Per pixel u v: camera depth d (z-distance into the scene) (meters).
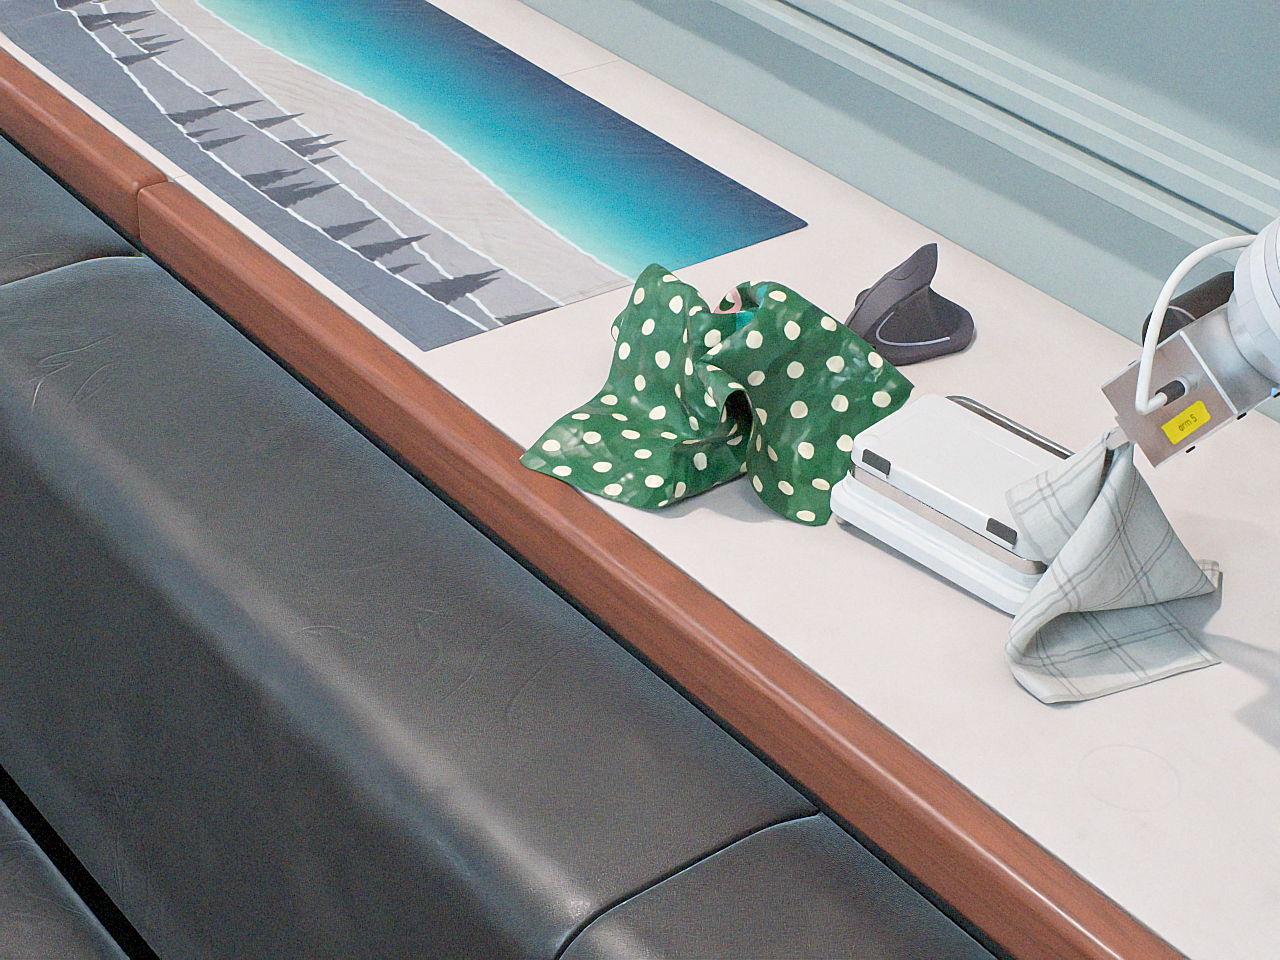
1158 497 1.576
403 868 1.376
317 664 1.465
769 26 1.939
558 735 1.407
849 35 1.892
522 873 1.315
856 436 1.506
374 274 1.787
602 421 1.602
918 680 1.394
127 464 1.642
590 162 1.971
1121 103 1.692
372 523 1.589
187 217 1.847
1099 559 1.379
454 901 1.340
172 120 2.001
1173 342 1.242
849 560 1.496
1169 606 1.470
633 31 2.140
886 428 1.515
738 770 1.394
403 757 1.395
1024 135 1.746
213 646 1.520
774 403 1.569
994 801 1.304
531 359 1.691
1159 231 1.702
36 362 1.748
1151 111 1.672
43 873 1.819
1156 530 1.417
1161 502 1.571
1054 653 1.420
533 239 1.848
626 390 1.644
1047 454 1.507
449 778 1.375
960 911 1.293
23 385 1.729
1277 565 1.514
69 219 1.951
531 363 1.687
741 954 1.262
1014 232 1.823
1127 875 1.258
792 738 1.372
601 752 1.395
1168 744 1.354
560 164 1.965
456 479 1.604
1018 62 1.759
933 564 1.475
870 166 1.935
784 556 1.496
